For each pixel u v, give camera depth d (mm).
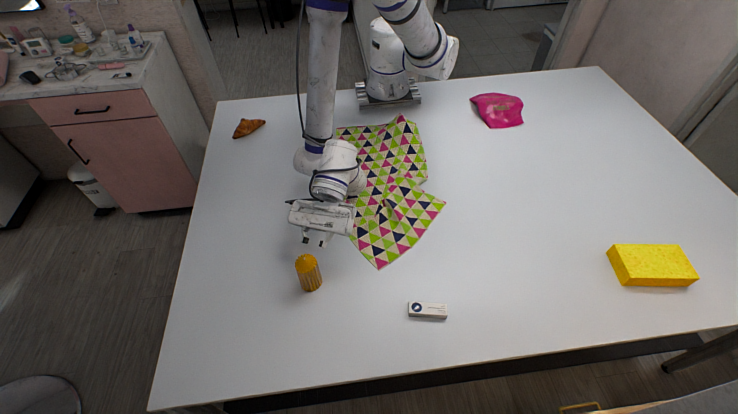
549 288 1017
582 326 945
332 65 982
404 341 931
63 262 1962
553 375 1535
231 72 3201
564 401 1471
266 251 1120
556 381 1520
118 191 1902
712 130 1681
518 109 1496
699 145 1755
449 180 1296
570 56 2258
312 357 911
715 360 1558
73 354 1642
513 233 1141
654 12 1747
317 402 1282
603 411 1038
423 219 1182
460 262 1078
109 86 1445
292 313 988
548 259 1077
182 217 2145
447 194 1253
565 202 1217
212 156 1411
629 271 990
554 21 3692
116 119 1569
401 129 1400
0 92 1422
